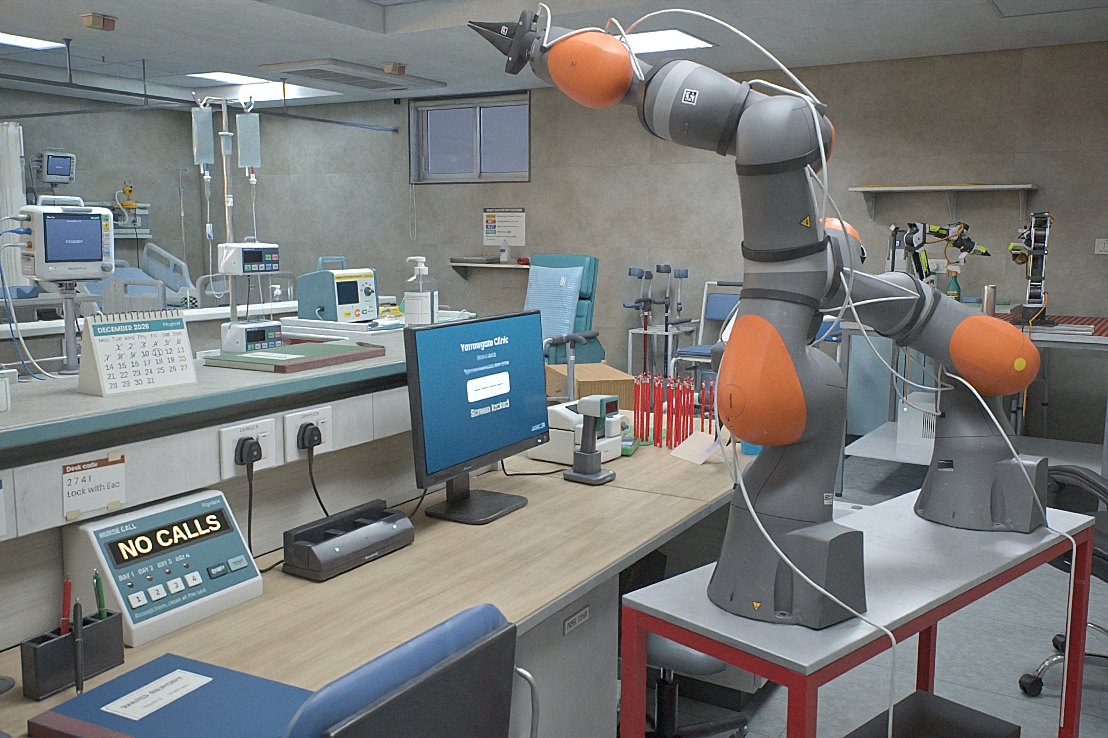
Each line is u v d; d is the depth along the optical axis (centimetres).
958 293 612.0
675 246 716.1
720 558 171.4
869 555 195.0
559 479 242.0
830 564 158.0
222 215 951.4
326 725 102.4
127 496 154.1
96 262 331.2
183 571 155.4
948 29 533.1
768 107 154.6
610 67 173.6
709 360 645.0
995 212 606.7
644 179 722.4
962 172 613.4
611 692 192.5
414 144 827.2
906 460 486.5
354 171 861.4
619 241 738.7
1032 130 591.6
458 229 812.4
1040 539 206.3
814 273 159.5
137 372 162.4
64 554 150.8
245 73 701.0
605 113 732.1
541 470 250.9
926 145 622.1
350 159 862.1
